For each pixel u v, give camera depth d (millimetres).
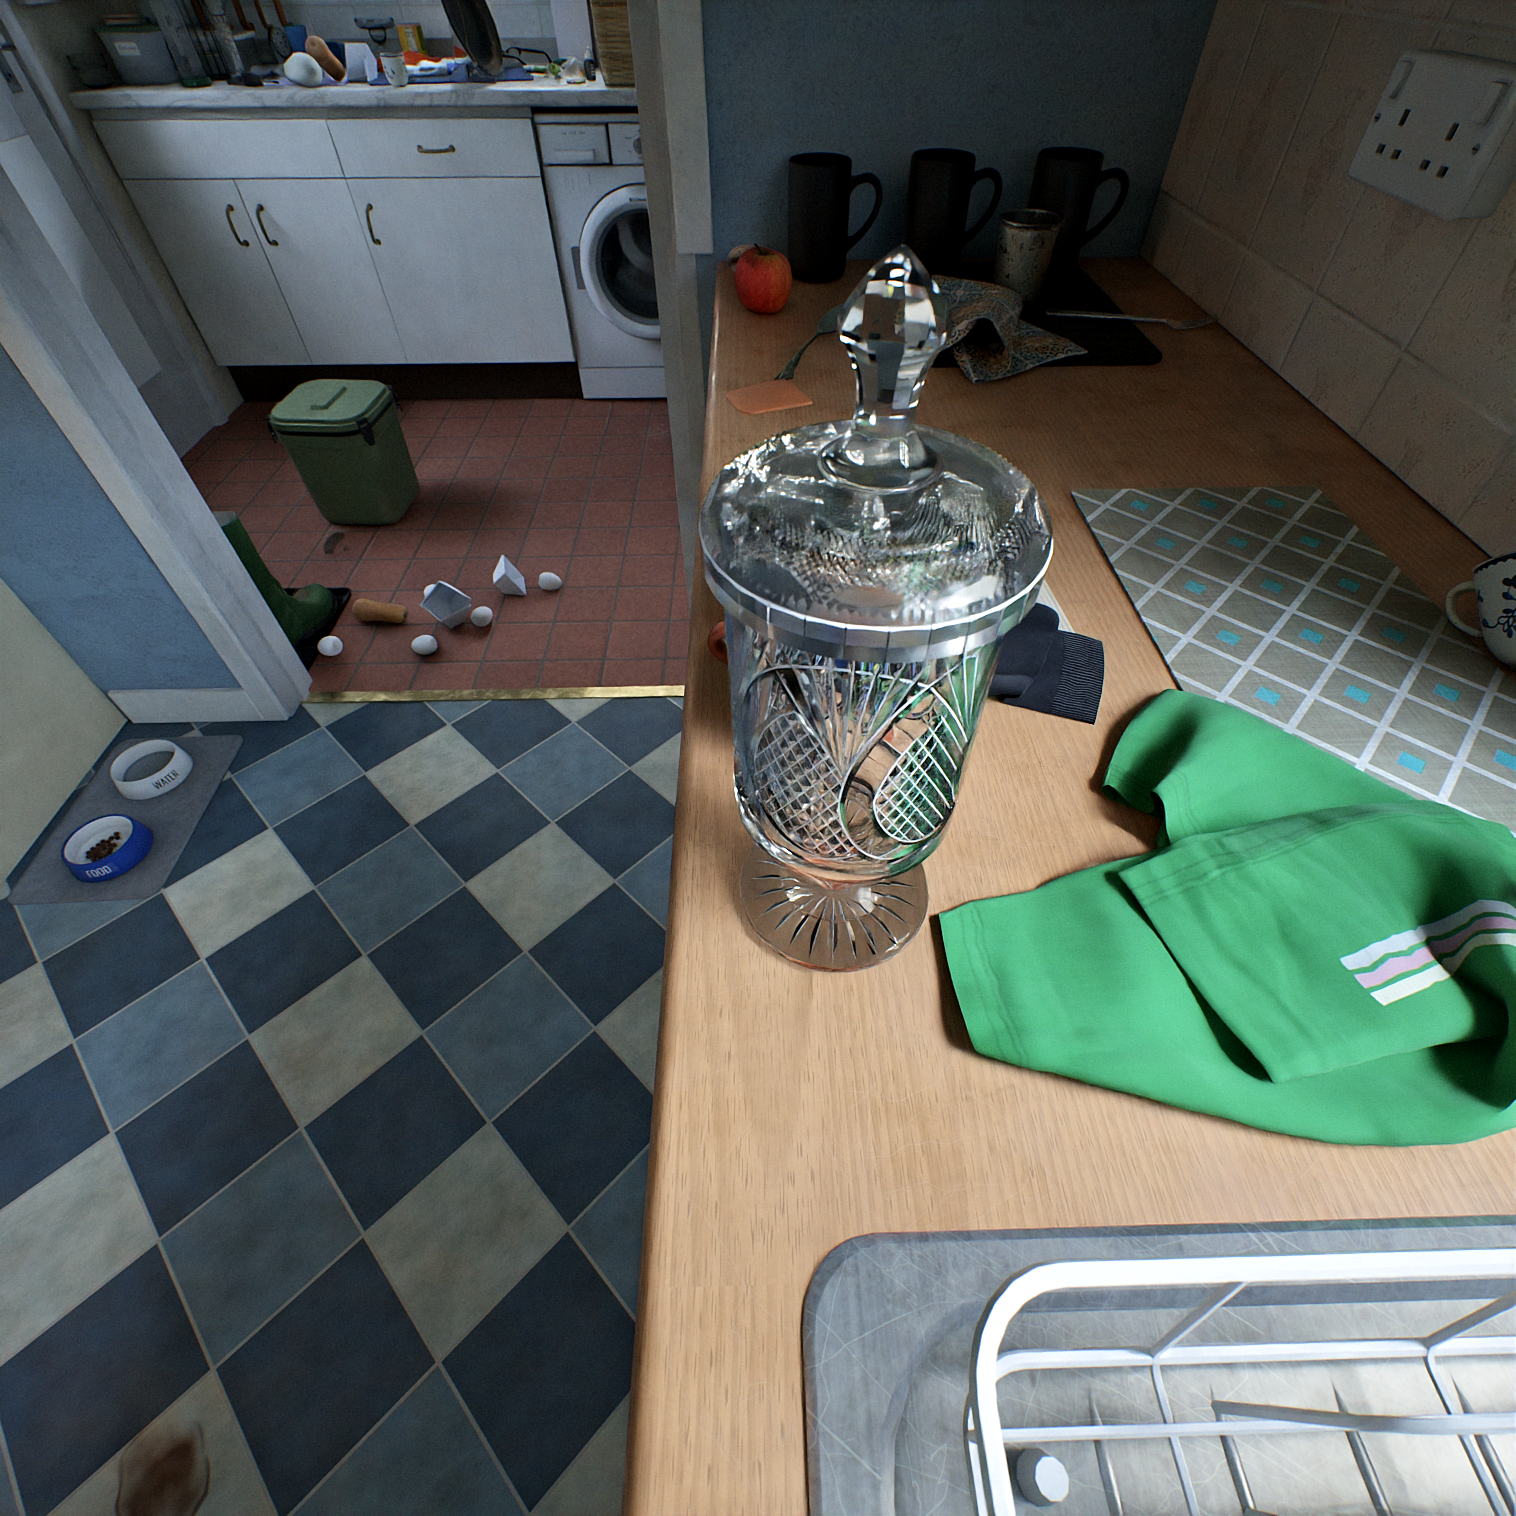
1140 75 957
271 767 1645
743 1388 256
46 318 1157
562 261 2530
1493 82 535
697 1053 331
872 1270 276
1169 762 424
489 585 2091
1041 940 363
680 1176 299
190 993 1300
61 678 1575
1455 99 569
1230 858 360
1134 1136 308
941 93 965
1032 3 907
